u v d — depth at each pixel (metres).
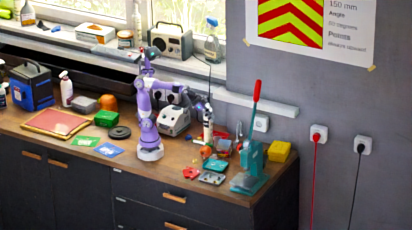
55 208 5.515
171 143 5.234
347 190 5.044
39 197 5.553
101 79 5.613
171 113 5.303
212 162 5.022
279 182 4.937
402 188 4.854
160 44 5.430
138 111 5.206
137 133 5.351
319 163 5.073
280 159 5.000
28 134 5.386
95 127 5.434
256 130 5.213
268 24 4.896
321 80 4.859
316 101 4.927
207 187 4.811
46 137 5.347
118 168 5.100
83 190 5.321
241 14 4.963
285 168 5.004
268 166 4.976
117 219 5.265
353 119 4.849
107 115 5.437
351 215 5.020
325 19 4.704
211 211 4.858
